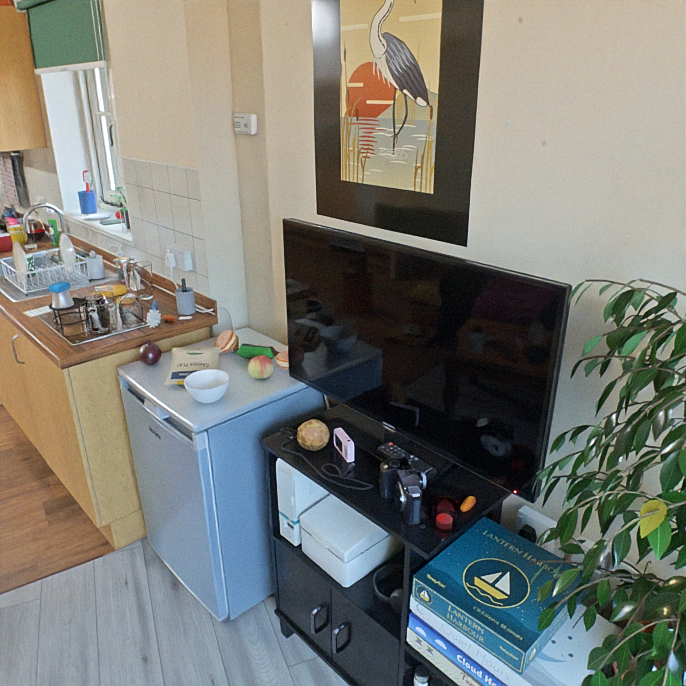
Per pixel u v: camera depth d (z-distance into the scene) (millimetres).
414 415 1583
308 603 1809
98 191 3431
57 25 2712
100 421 2179
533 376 1271
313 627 1755
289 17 1833
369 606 1589
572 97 1263
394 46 1567
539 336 1233
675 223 1180
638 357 975
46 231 3698
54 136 3222
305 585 1790
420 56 1515
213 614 2030
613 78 1190
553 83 1284
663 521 883
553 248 1395
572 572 1115
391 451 1601
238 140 2213
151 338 2171
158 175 2396
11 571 2283
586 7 1188
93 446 2188
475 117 1448
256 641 1999
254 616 2096
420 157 1605
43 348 2066
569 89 1262
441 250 1646
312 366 1870
